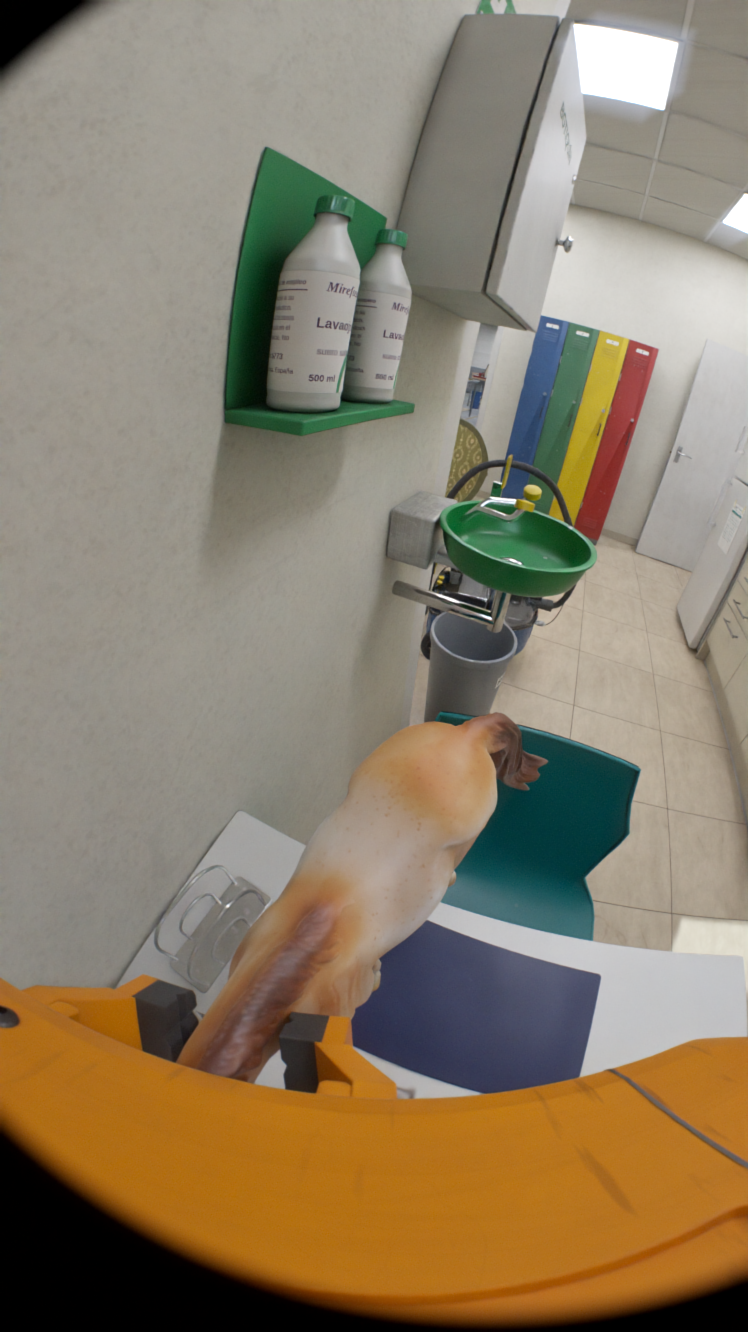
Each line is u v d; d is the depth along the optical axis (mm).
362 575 702
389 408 404
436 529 741
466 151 318
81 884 195
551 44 213
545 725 1733
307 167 218
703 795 1531
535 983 358
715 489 3357
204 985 250
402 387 600
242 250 215
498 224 366
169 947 274
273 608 461
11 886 122
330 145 220
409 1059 258
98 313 138
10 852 129
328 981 76
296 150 195
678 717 1943
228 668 399
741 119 886
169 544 275
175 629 305
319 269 240
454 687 1366
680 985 360
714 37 451
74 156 59
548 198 436
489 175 332
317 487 477
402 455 700
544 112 274
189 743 350
